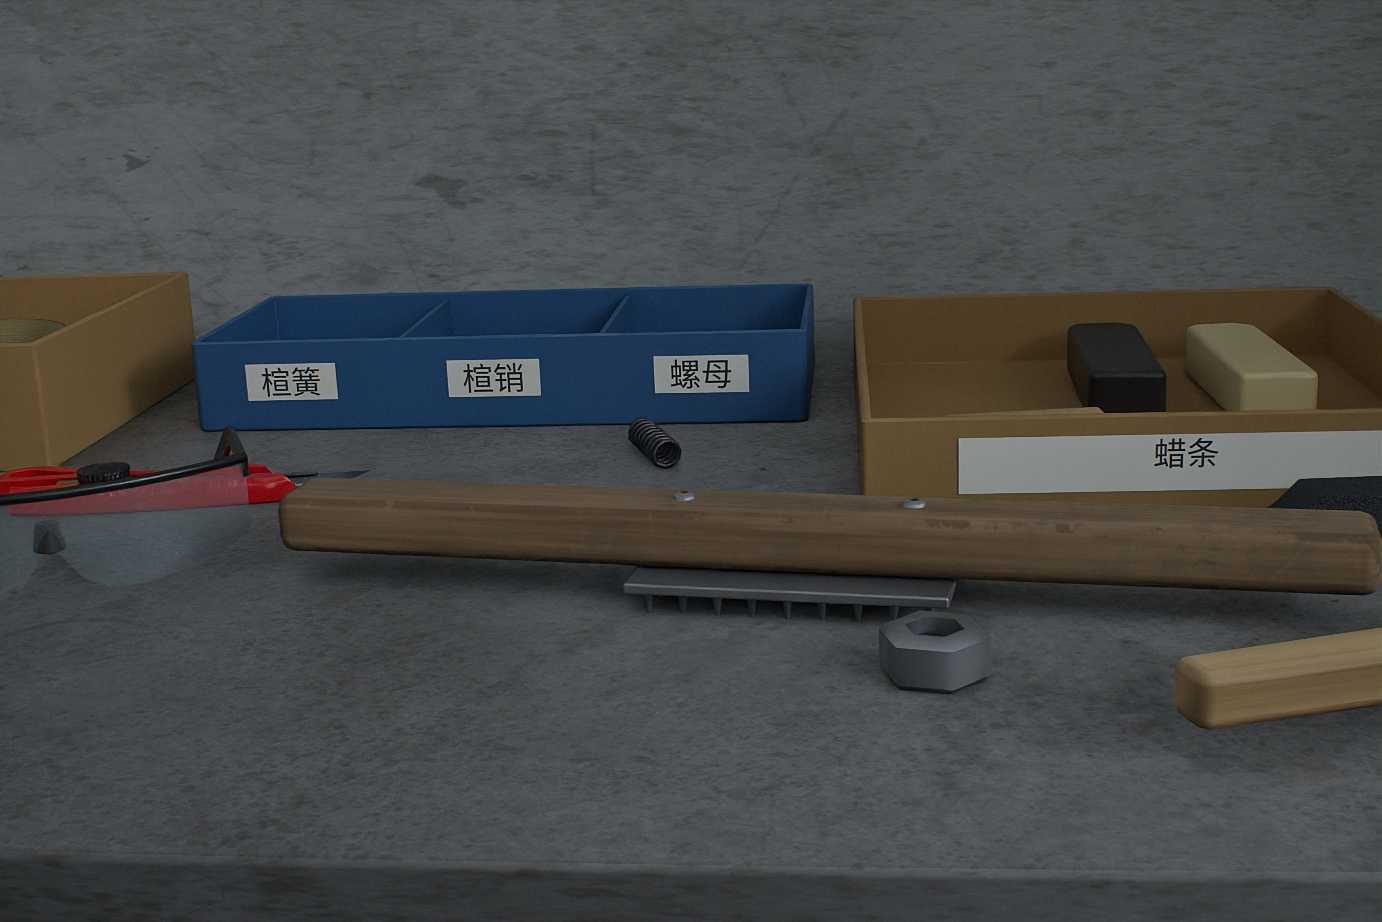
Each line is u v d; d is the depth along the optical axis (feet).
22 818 1.613
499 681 1.888
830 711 1.780
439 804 1.613
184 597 2.184
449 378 2.922
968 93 3.283
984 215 3.337
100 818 1.608
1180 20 3.211
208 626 2.082
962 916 1.472
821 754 1.684
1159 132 3.265
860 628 1.997
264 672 1.937
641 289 3.283
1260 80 3.223
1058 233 3.331
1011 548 1.979
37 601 2.189
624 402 2.909
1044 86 3.266
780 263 3.400
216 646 2.018
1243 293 3.141
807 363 2.899
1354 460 2.319
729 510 2.061
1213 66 3.226
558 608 2.097
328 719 1.807
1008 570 1.986
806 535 2.032
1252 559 1.918
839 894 1.478
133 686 1.911
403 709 1.825
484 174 3.414
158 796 1.648
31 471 2.656
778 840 1.522
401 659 1.959
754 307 3.273
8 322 3.061
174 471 2.230
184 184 3.480
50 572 2.297
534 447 2.808
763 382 2.880
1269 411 2.315
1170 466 2.338
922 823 1.542
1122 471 2.344
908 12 3.257
